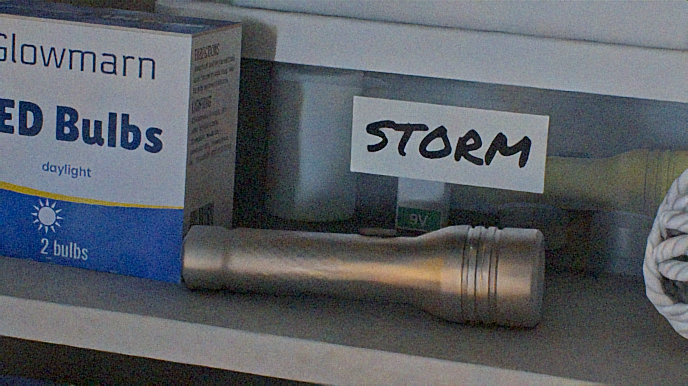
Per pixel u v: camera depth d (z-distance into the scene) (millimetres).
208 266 757
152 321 724
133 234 782
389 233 751
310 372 709
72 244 793
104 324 731
